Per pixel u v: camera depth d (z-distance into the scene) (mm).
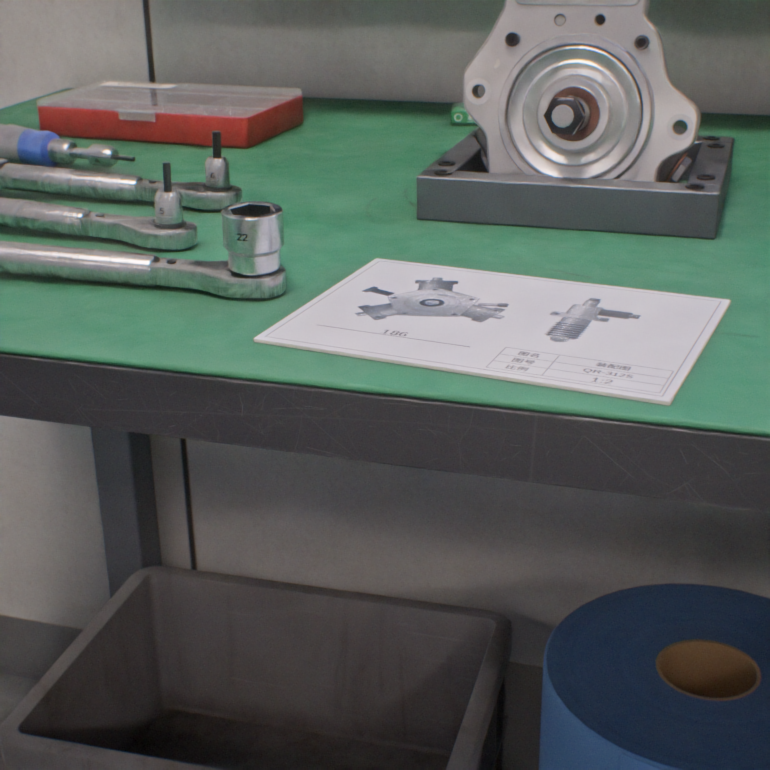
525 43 818
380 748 1282
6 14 1363
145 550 1493
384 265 736
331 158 1017
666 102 800
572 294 681
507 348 607
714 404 546
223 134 1056
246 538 1530
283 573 1533
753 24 1137
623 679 981
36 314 672
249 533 1526
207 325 651
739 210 846
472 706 1080
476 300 675
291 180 949
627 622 1054
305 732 1308
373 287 698
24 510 1623
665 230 789
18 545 1649
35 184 897
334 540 1492
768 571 1335
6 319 665
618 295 679
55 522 1614
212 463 1504
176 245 773
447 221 833
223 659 1310
